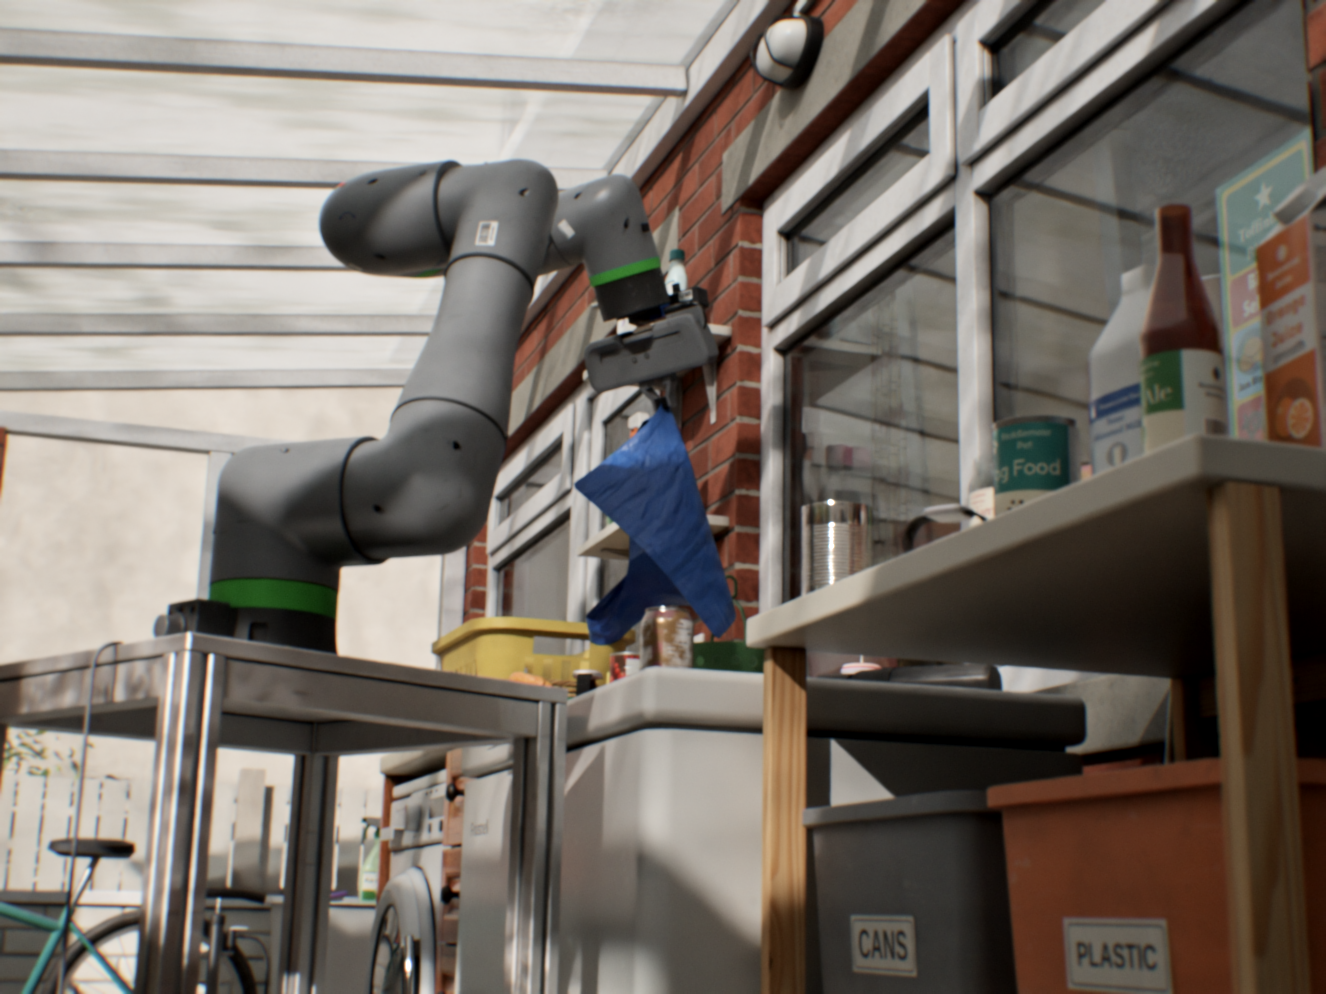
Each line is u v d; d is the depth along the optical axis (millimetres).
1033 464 1446
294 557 1803
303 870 2042
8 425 5558
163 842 1491
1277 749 1058
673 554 2372
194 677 1524
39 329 5080
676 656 2117
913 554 1451
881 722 1861
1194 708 1935
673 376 2470
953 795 1439
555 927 1788
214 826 7181
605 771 1902
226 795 7223
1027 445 1451
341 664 1641
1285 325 1240
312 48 3622
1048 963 1305
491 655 3245
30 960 5215
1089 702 2155
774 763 1760
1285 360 1236
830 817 1655
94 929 4917
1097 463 1394
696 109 3913
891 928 1544
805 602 1661
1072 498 1222
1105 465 1384
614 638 2479
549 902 1789
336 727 2054
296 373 5910
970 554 1357
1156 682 2025
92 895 5296
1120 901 1220
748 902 1769
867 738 1873
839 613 1592
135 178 4060
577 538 4797
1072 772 1922
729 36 3657
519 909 1788
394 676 1684
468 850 2513
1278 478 1103
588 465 4814
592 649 3289
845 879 1641
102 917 5306
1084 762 2186
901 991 1521
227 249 4699
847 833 1642
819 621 1636
